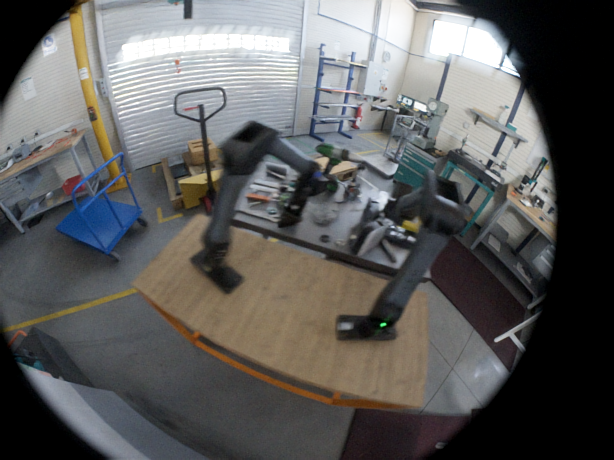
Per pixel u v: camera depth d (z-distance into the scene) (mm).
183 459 468
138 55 1806
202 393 923
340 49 3047
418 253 340
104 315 1191
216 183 2104
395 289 385
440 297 1397
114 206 1827
